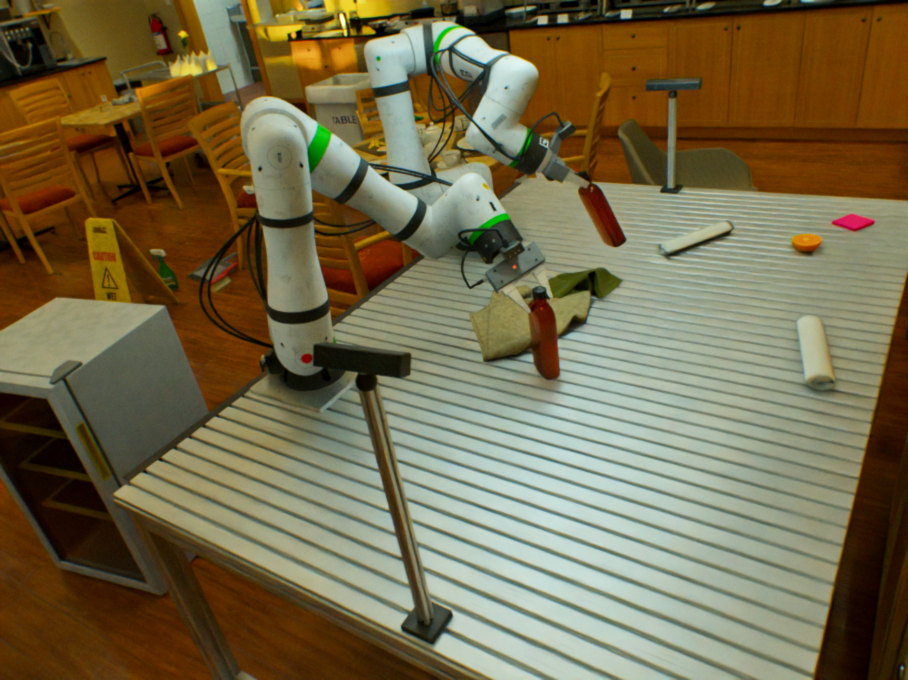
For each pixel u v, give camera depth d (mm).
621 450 1399
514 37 5834
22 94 6265
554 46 5702
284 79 8312
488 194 1569
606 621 1084
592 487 1315
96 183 6935
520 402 1563
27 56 7461
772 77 5012
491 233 1545
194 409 2424
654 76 5419
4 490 2993
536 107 6049
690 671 990
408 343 1846
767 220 2158
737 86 5157
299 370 1480
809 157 4864
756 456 1322
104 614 2348
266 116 1334
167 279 4461
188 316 4152
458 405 1594
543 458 1408
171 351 2308
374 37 6907
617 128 5849
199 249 5046
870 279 1791
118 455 2147
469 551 1226
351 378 1719
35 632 2328
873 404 1398
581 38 5559
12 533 2755
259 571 1274
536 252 1564
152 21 8787
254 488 1447
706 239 2077
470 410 1565
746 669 981
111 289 4040
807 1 4692
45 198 4986
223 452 1564
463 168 2158
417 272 2215
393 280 2185
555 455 1401
